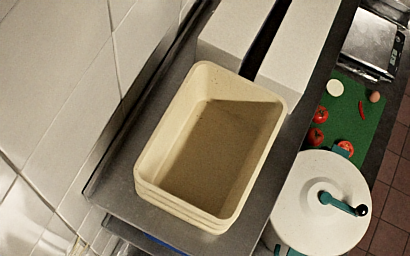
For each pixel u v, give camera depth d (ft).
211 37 2.752
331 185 4.314
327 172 4.418
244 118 2.621
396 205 8.399
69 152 2.076
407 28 6.414
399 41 6.191
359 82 5.984
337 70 6.019
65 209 2.413
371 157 5.601
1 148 1.427
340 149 4.575
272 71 2.703
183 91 2.352
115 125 2.597
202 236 2.609
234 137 2.578
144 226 2.601
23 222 1.901
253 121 2.614
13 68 1.280
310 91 3.014
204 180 2.472
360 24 6.161
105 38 1.848
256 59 3.067
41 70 1.453
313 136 5.389
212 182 2.472
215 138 2.566
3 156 1.486
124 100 2.540
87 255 3.521
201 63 2.405
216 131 2.581
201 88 2.575
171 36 2.842
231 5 2.853
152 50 2.589
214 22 2.794
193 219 2.258
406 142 8.908
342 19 3.261
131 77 2.454
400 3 6.304
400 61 6.179
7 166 1.528
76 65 1.702
